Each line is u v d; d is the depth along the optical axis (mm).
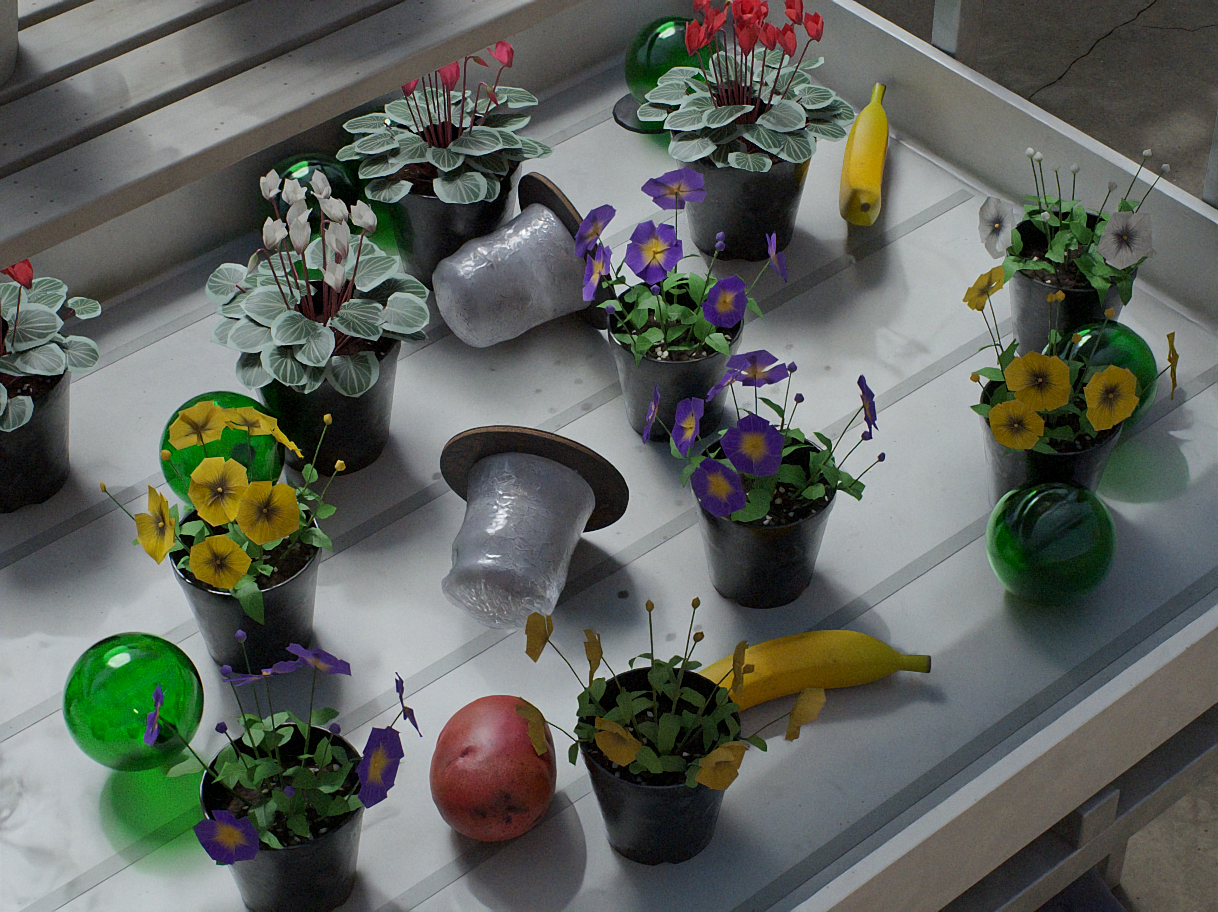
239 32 1143
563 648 1528
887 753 1463
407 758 1464
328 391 1579
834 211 1856
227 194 1810
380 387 1606
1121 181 1763
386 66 1122
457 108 1763
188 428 1489
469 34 1145
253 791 1366
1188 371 1716
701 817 1378
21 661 1525
